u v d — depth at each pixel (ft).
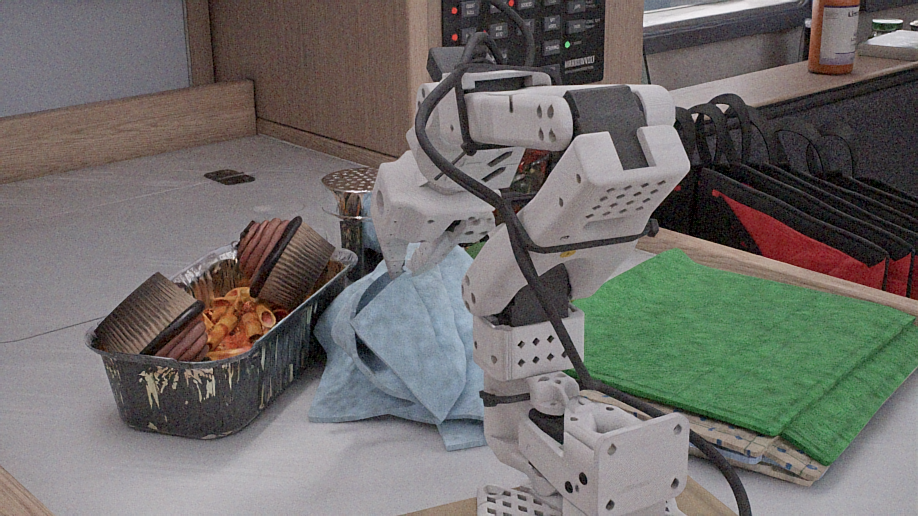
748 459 2.280
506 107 1.834
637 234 1.854
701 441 1.970
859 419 2.418
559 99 1.707
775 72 6.630
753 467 2.309
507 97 1.841
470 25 4.374
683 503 2.118
